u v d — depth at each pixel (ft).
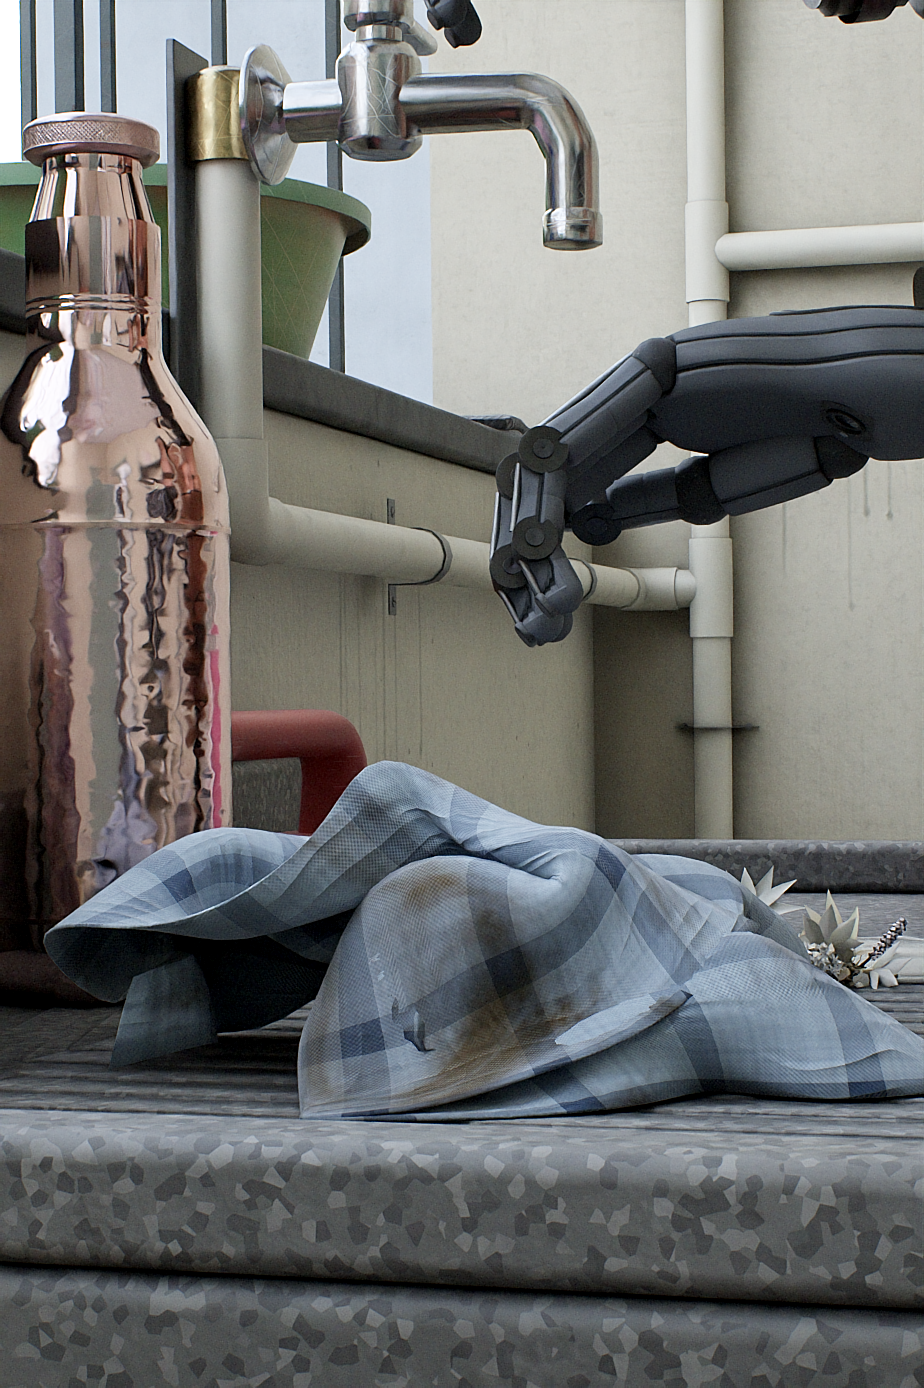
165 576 2.417
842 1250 1.221
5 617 2.411
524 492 2.117
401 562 4.129
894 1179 1.217
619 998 1.863
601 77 6.130
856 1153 1.243
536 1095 1.809
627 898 1.889
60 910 2.393
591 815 6.103
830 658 6.002
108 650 2.394
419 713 4.715
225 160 3.447
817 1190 1.224
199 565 2.448
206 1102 1.865
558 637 2.197
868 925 3.150
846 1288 1.222
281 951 2.246
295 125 3.430
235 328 3.449
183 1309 1.310
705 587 5.964
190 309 3.487
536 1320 1.262
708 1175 1.239
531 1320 1.263
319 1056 1.880
